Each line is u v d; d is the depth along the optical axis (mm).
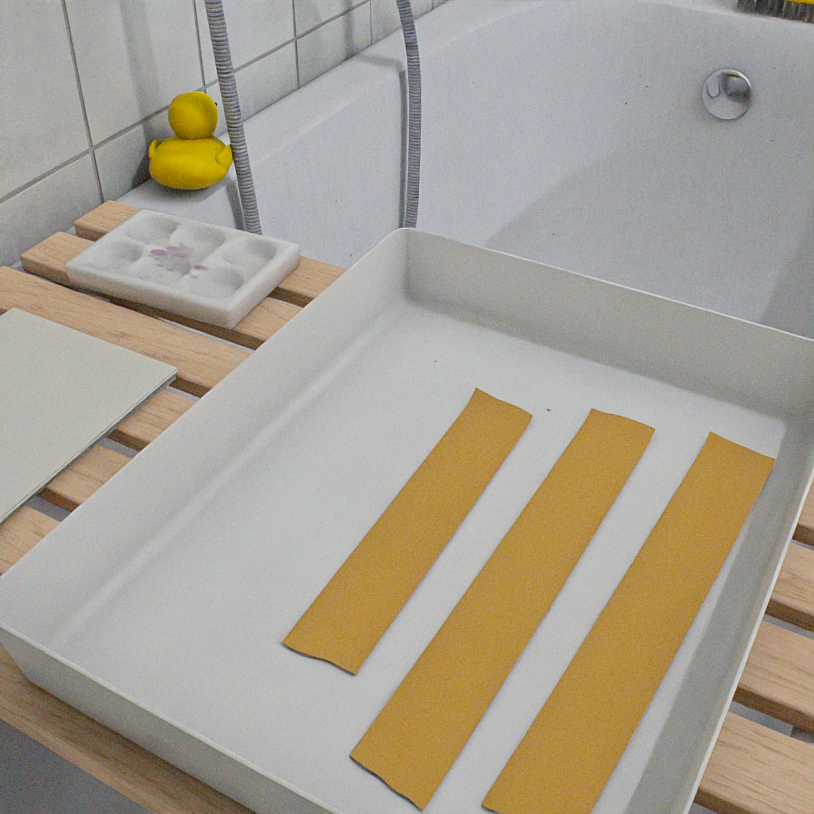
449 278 684
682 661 469
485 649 474
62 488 568
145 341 678
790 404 601
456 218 1306
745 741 437
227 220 909
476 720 444
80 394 623
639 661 467
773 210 1328
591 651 472
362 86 1059
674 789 415
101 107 825
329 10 1068
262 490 562
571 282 638
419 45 1152
